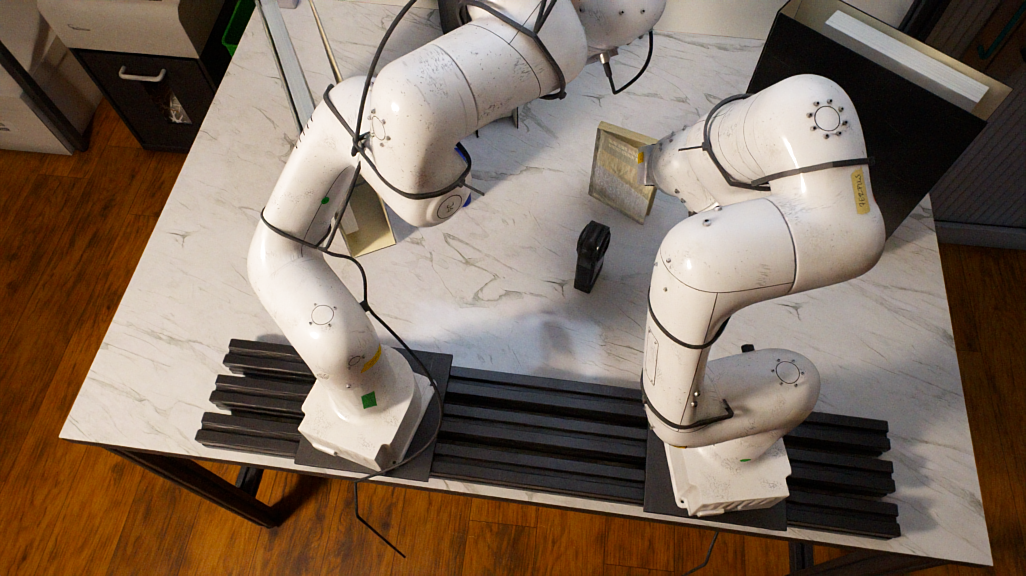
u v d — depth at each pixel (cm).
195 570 162.9
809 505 88.9
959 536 90.4
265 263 71.6
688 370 56.9
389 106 52.9
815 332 104.1
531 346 103.0
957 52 148.1
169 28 173.3
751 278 50.8
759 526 86.5
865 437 92.5
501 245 111.3
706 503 80.5
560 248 111.0
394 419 85.2
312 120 65.5
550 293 107.2
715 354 102.4
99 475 173.3
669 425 63.2
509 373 96.7
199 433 92.7
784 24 91.3
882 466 90.7
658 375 60.4
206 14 182.6
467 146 120.7
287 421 97.6
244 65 129.7
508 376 96.5
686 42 132.6
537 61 56.8
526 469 91.1
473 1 56.1
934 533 90.6
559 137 121.7
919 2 120.0
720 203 67.8
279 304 70.4
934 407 98.6
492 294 107.1
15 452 176.0
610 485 89.5
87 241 205.5
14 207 211.2
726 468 82.1
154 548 165.2
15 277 199.8
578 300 106.6
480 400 97.3
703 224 51.4
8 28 209.8
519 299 106.7
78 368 186.7
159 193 213.7
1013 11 137.4
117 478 173.0
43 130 210.5
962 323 193.0
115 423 97.5
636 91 126.7
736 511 87.4
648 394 64.4
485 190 116.3
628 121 123.4
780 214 51.4
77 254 203.4
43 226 208.0
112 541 166.0
